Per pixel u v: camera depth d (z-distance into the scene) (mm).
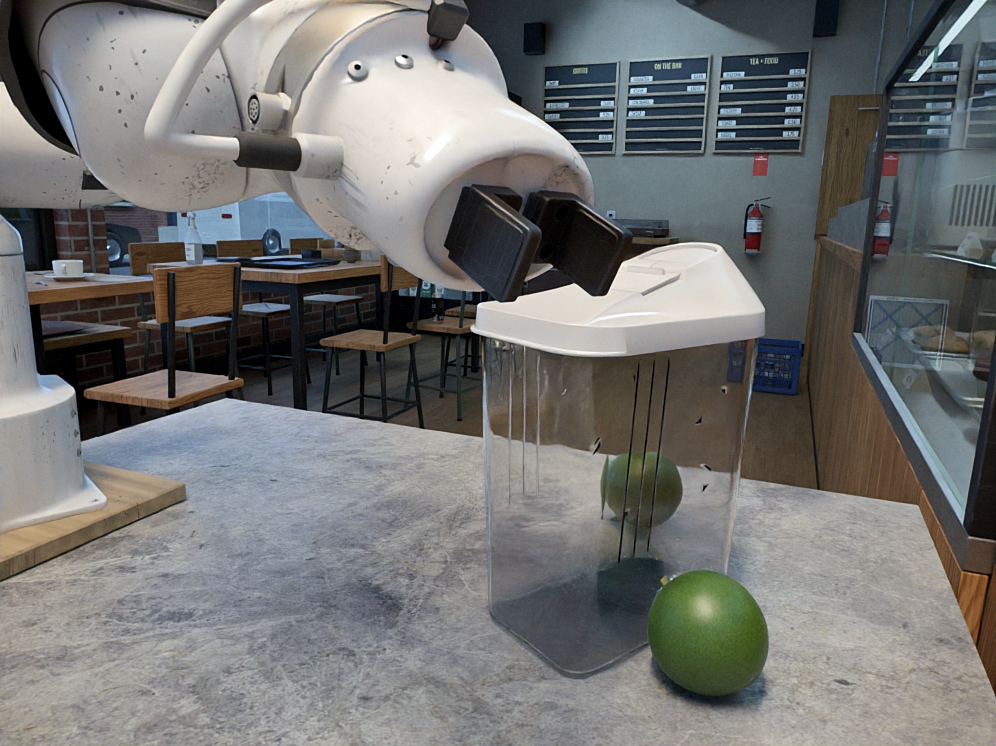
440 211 176
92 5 194
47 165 461
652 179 5515
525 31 5569
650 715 317
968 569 566
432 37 208
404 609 397
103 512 480
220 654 352
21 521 453
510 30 5723
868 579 443
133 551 456
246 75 209
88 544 464
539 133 183
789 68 5004
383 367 2926
